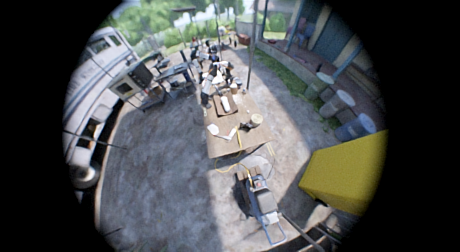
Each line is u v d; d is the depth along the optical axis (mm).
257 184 736
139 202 1183
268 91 2077
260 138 739
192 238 917
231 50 3705
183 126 1858
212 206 1137
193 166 1448
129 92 1553
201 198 1202
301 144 1396
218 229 972
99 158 1732
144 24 5952
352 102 961
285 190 1115
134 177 1417
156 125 1980
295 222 874
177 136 1759
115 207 1107
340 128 1246
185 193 1250
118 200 1183
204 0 7401
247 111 869
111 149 1828
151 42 4053
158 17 5887
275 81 2250
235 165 1390
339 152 763
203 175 1366
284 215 891
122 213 1061
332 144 1286
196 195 1228
